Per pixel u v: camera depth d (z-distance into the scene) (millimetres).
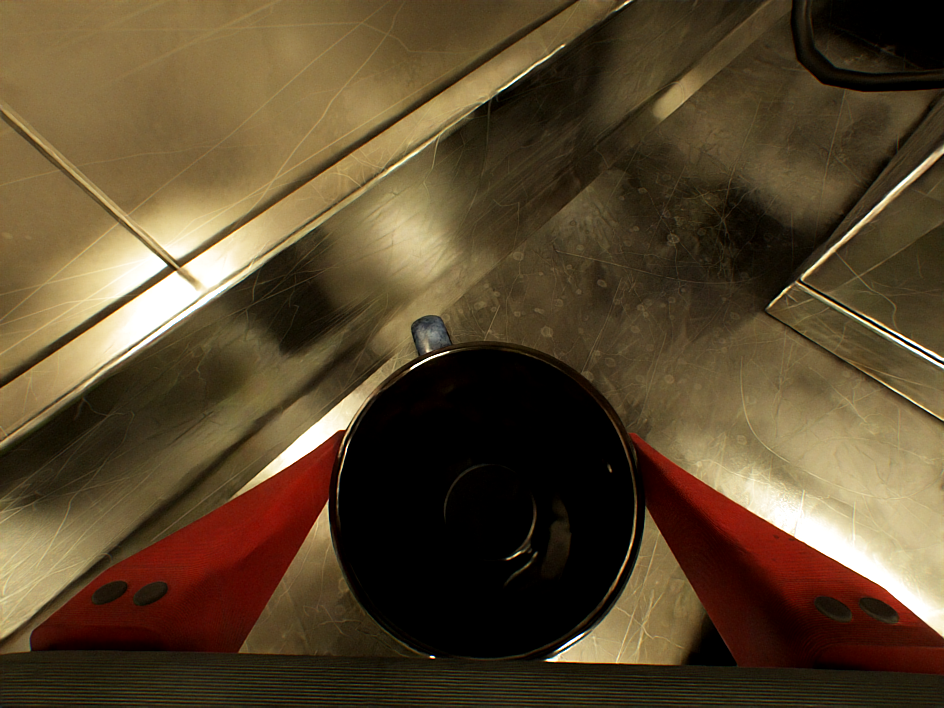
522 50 206
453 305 262
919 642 59
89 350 144
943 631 178
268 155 157
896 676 51
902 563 189
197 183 146
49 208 121
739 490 206
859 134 308
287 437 227
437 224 222
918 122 310
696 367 236
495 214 258
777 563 74
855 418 219
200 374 170
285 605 195
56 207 122
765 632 69
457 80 200
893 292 190
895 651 59
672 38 282
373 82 170
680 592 189
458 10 177
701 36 313
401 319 248
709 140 314
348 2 145
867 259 189
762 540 81
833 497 203
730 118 323
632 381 234
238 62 132
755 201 286
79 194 124
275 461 225
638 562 195
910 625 62
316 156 172
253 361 187
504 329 253
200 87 129
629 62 261
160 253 153
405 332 250
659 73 301
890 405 220
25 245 122
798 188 289
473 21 186
